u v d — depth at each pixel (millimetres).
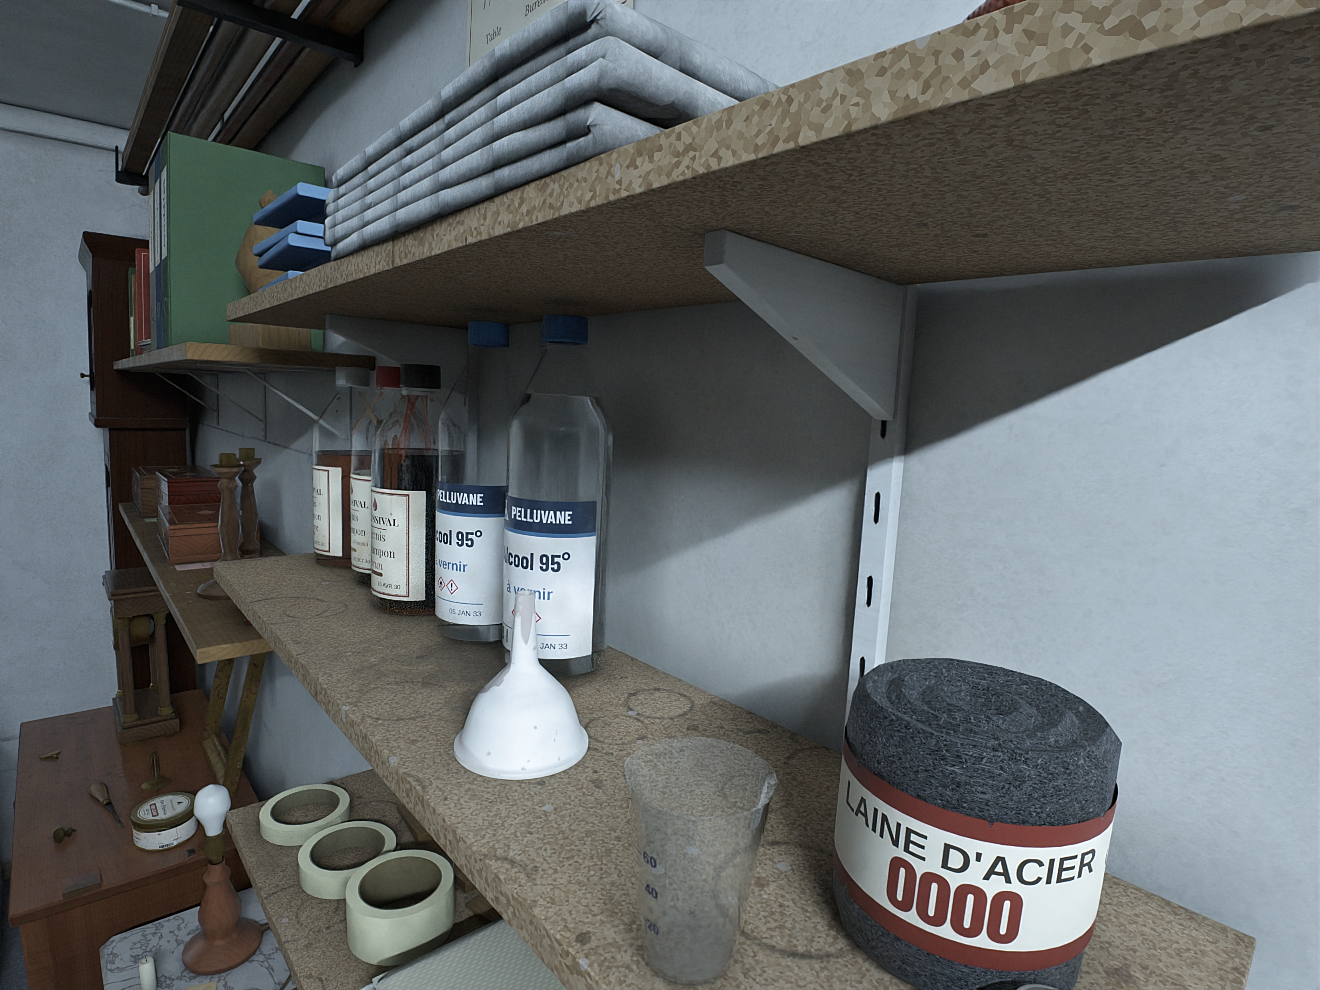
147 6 1458
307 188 588
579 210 264
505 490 565
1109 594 321
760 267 296
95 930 1236
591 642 517
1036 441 343
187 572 1242
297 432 1328
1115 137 166
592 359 613
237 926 1166
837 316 339
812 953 261
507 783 370
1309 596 266
